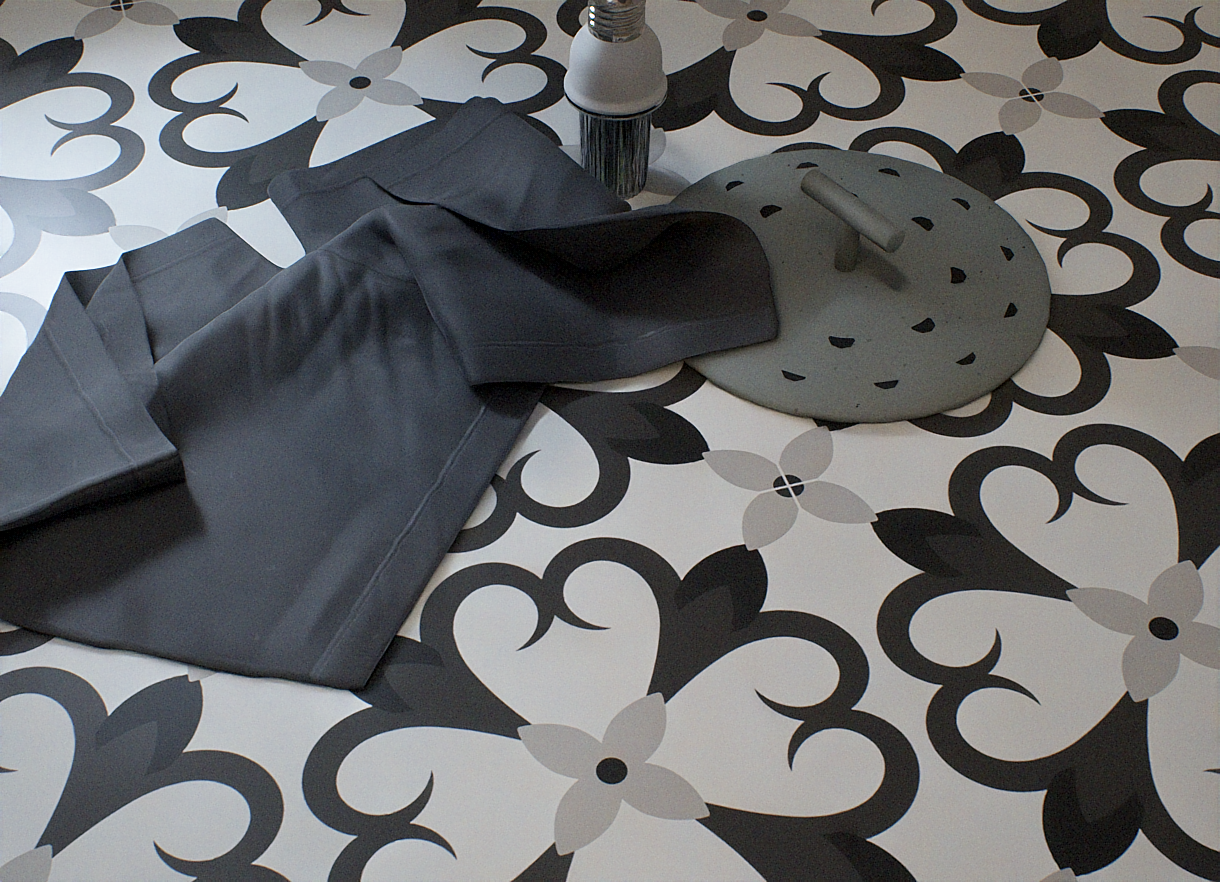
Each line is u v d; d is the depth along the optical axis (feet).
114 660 2.219
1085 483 2.437
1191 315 2.678
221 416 2.500
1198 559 2.343
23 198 2.860
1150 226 2.825
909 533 2.372
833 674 2.209
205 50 3.155
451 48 3.163
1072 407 2.540
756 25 3.220
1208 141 2.983
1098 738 2.145
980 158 2.947
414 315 2.633
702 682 2.200
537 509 2.398
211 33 3.193
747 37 3.193
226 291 2.694
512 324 2.584
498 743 2.135
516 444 2.483
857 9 3.258
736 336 2.592
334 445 2.470
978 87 3.088
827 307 2.641
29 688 2.188
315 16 3.233
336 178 2.887
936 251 2.735
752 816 2.067
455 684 2.196
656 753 2.127
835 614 2.275
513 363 2.543
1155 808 2.077
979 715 2.167
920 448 2.481
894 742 2.139
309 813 2.066
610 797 2.083
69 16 3.229
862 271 2.699
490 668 2.213
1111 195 2.880
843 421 2.507
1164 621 2.270
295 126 2.999
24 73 3.103
